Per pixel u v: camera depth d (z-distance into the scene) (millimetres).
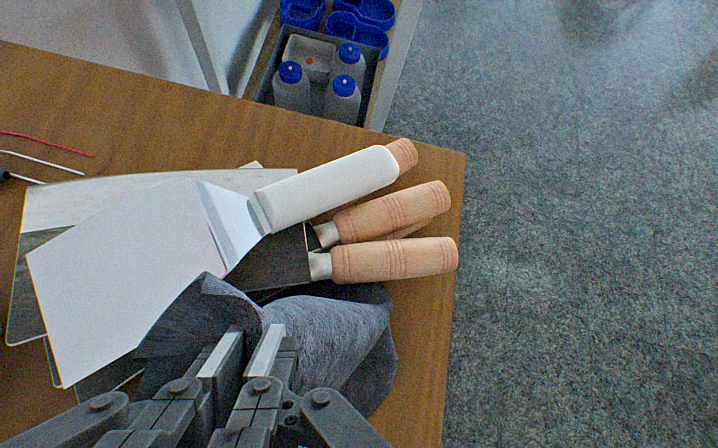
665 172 1585
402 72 1572
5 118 348
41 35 473
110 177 290
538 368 1196
